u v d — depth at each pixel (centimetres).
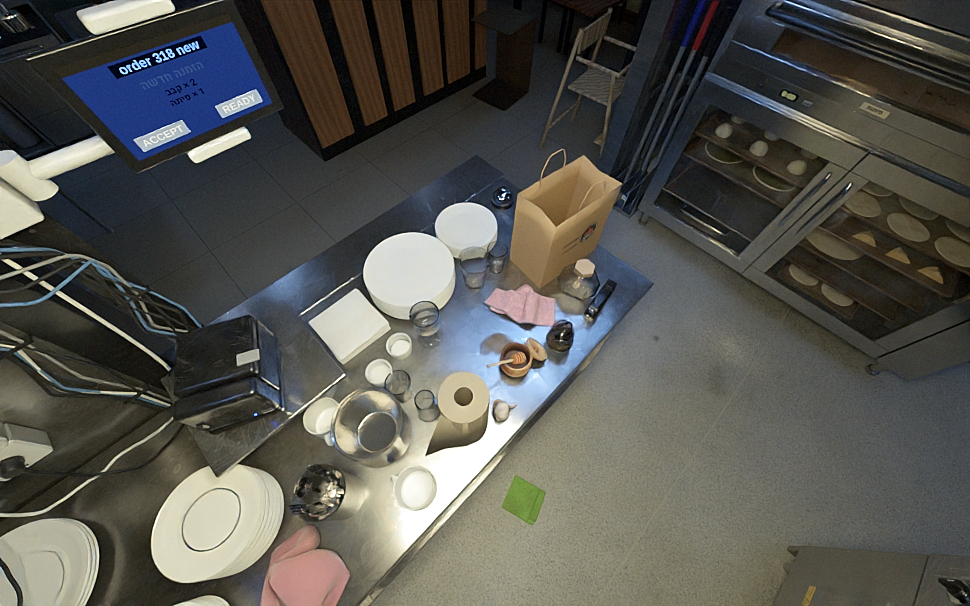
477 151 292.6
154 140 56.9
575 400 193.9
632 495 172.0
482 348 111.3
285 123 296.9
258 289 223.8
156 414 100.1
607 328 115.7
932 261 172.7
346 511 81.6
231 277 227.7
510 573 156.1
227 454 79.8
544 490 172.2
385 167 280.8
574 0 330.8
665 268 238.7
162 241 240.5
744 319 220.9
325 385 87.9
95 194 260.1
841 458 182.3
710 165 203.4
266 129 300.5
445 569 156.3
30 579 79.0
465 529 163.7
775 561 160.3
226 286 224.4
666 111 214.5
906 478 178.4
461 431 83.3
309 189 267.3
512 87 337.5
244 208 256.6
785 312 224.0
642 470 177.5
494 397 103.9
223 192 263.9
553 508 168.6
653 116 220.4
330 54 237.4
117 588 80.8
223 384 75.0
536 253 113.7
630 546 161.9
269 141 293.0
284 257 236.3
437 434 85.3
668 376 201.7
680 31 185.6
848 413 193.7
